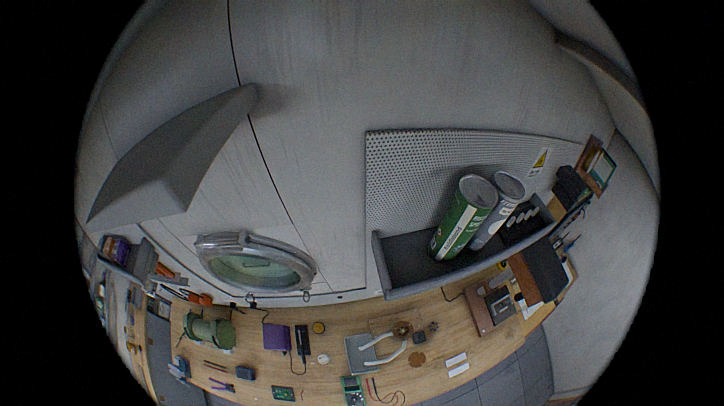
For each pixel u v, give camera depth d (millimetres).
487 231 306
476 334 706
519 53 154
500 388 768
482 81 194
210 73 122
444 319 797
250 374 499
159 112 115
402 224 388
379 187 294
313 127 210
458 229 273
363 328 788
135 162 63
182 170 60
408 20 133
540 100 218
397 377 597
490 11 113
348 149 244
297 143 221
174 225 260
